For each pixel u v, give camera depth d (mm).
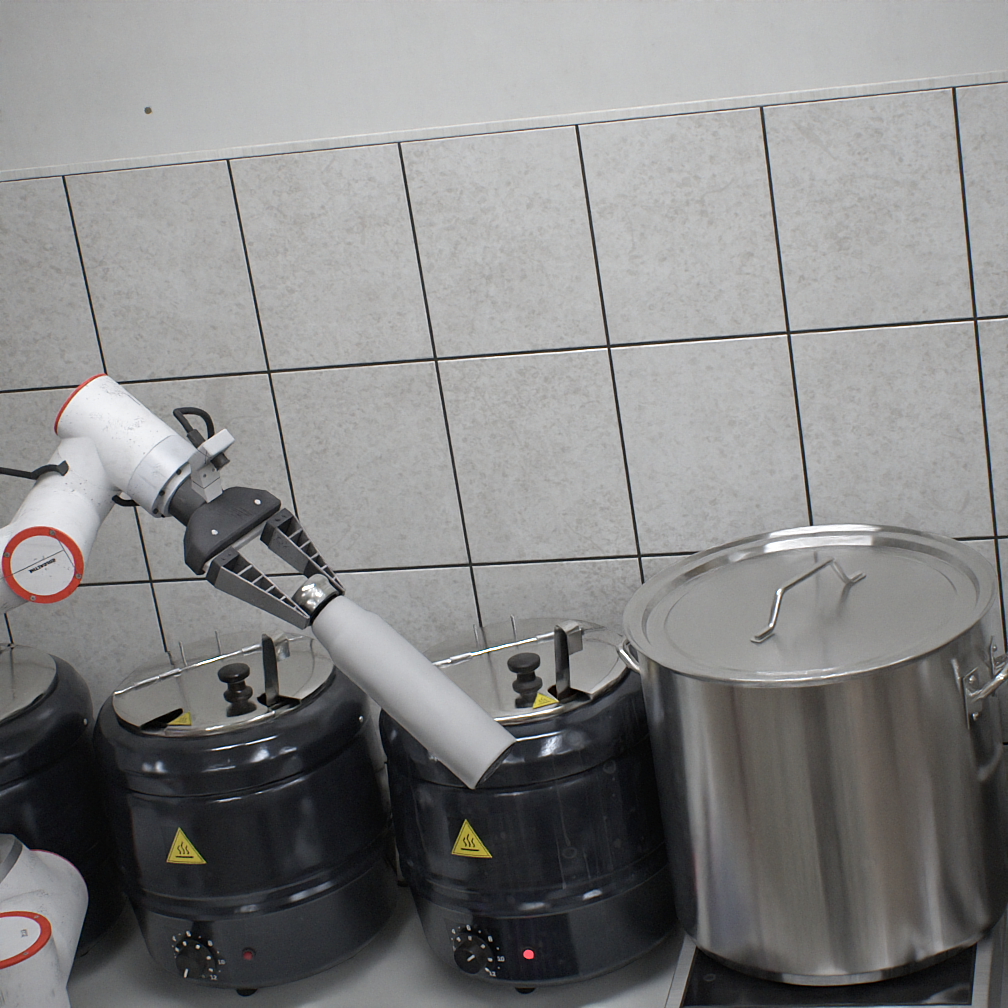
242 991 2948
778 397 2822
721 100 2714
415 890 2829
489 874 2741
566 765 2698
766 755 2501
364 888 2903
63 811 2954
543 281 2835
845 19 2656
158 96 2863
